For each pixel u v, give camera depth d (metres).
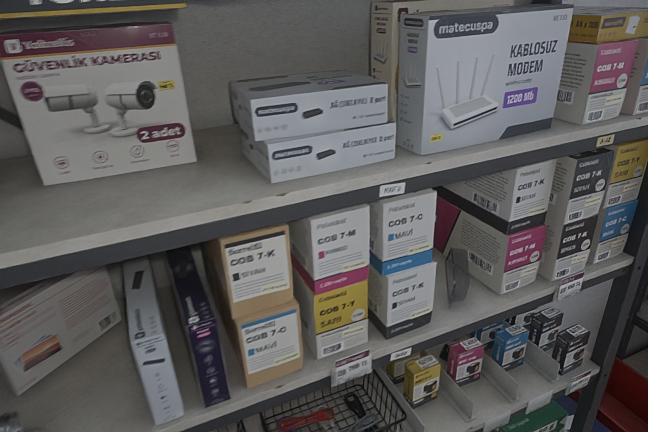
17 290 0.956
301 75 0.781
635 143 0.961
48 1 0.448
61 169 0.700
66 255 0.553
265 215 0.642
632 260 1.090
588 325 1.982
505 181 0.891
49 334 0.819
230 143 0.856
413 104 0.737
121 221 0.582
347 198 0.687
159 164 0.752
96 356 0.866
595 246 1.050
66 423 0.733
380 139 0.717
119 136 0.711
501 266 0.955
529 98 0.799
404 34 0.717
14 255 0.527
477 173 0.775
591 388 1.290
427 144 0.746
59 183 0.707
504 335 1.202
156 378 0.687
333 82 0.714
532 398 1.164
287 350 0.782
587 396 1.310
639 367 2.146
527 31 0.739
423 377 1.115
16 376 0.779
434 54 0.684
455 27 0.681
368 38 1.050
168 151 0.749
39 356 0.809
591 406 1.307
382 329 0.878
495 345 1.231
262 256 0.700
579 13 0.868
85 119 0.684
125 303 1.010
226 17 0.911
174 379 0.701
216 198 0.634
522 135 0.824
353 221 0.742
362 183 0.685
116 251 0.576
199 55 0.919
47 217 0.602
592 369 1.240
